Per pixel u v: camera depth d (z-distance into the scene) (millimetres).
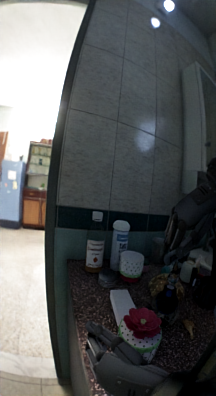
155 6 575
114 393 80
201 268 502
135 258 412
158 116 602
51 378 493
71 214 494
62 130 466
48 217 472
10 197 2662
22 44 1209
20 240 2362
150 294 356
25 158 3241
